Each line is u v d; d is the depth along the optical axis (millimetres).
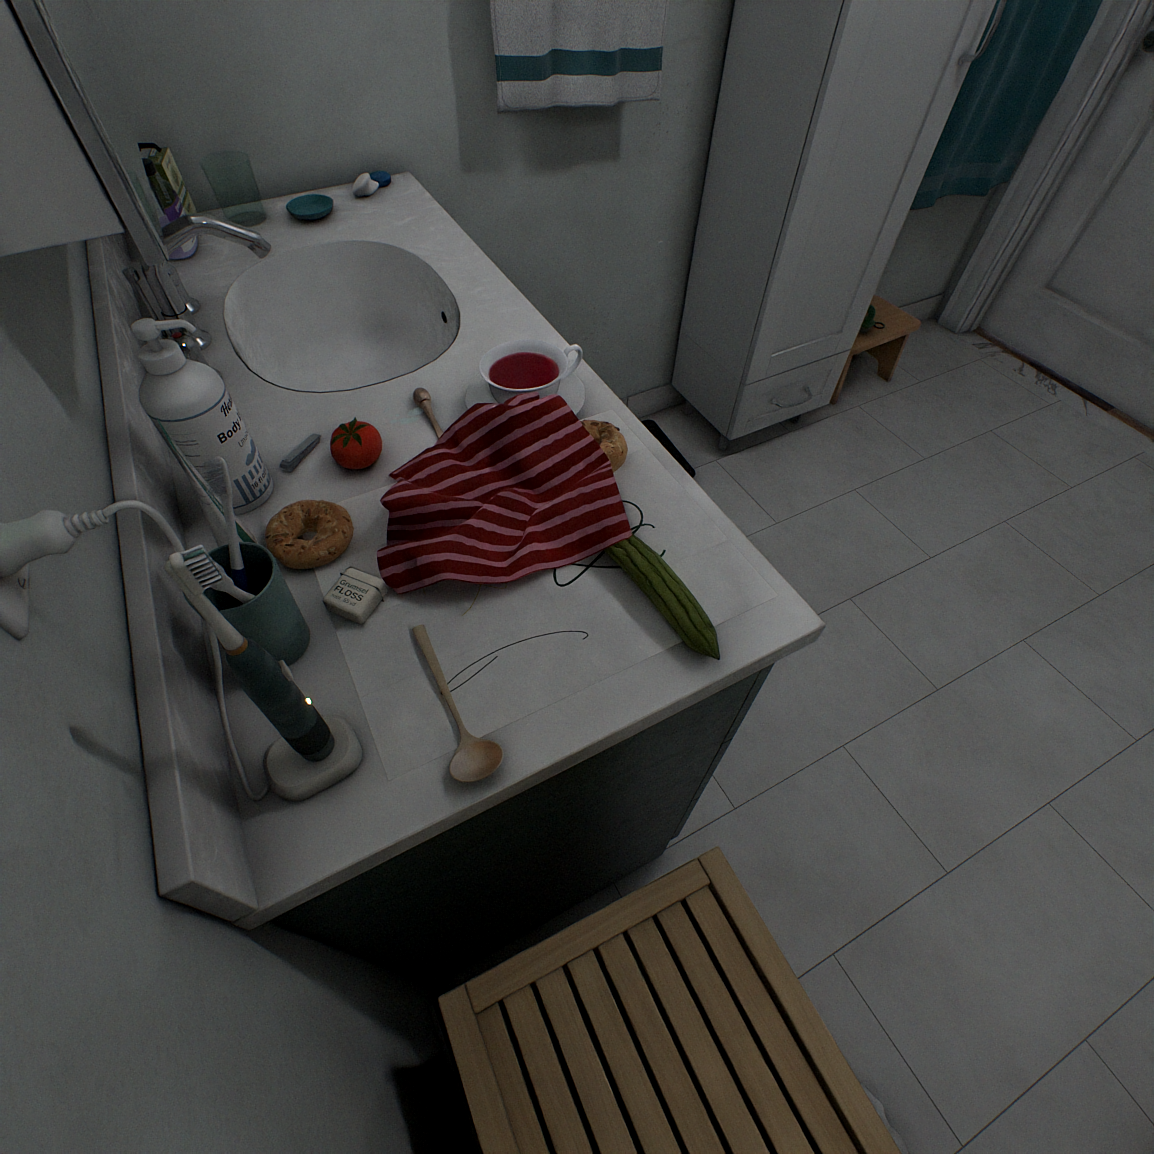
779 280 1500
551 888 973
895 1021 1105
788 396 1882
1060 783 1364
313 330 1133
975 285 2302
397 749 516
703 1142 567
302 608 602
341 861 464
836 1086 587
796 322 1653
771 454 2005
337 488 700
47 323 572
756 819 1316
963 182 1901
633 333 1841
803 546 1772
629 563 597
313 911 537
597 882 1142
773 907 1215
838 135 1289
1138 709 1471
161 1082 298
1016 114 1762
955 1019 1108
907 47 1217
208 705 514
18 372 466
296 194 1176
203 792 431
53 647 360
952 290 2396
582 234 1533
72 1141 232
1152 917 1206
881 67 1222
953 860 1267
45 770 307
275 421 771
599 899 1223
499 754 503
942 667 1537
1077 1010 1116
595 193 1472
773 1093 588
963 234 2228
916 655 1558
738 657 570
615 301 1727
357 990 677
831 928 1193
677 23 1289
